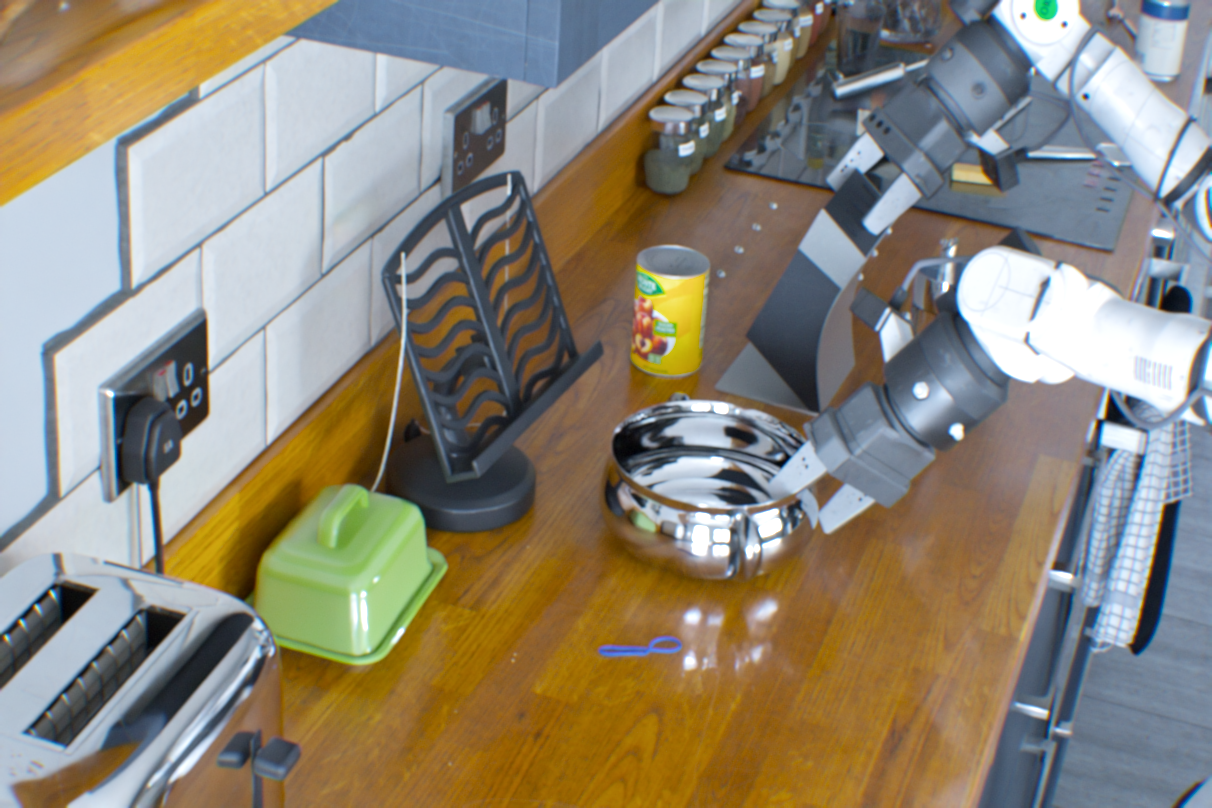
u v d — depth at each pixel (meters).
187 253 1.555
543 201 2.265
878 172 2.679
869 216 2.042
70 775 1.143
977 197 2.627
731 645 1.727
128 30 1.070
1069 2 1.985
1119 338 1.615
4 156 0.959
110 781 1.146
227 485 1.693
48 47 1.041
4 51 1.032
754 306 2.309
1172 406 1.580
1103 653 3.484
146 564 1.582
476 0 1.284
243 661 1.269
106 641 1.255
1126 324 1.616
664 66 2.635
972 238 2.520
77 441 1.445
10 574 1.317
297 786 1.529
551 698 1.647
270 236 1.673
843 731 1.631
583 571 1.813
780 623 1.760
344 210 1.800
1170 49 3.094
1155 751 3.247
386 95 1.837
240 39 1.158
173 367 1.532
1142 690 3.394
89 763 1.153
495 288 2.173
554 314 1.939
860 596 1.804
